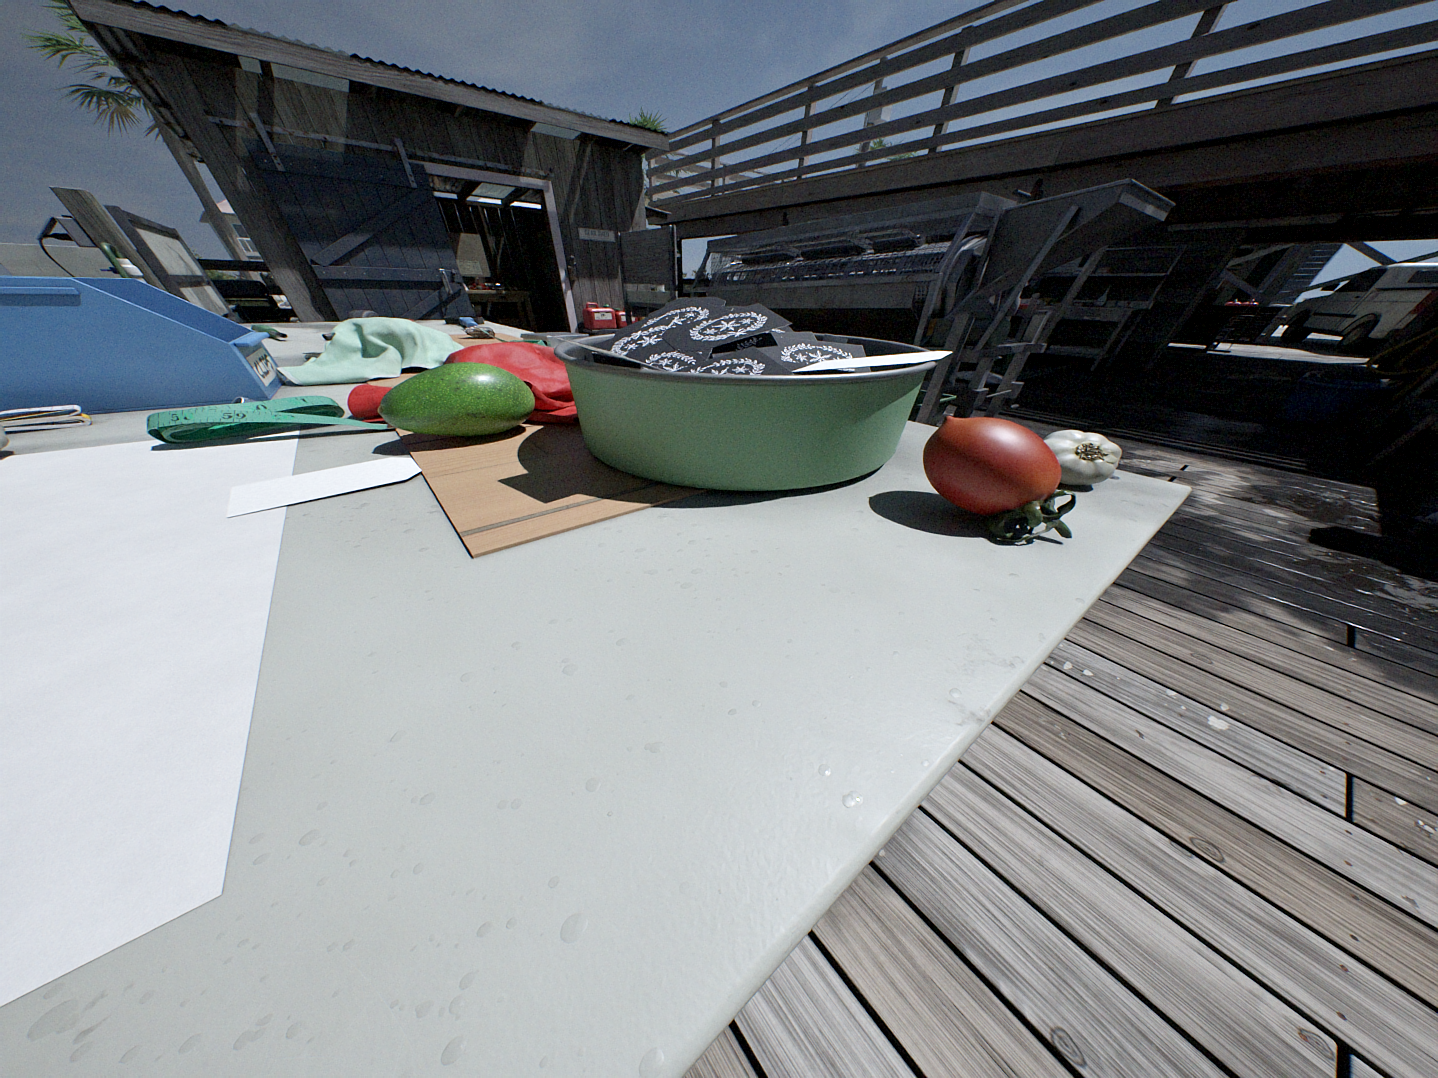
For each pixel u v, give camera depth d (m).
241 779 0.104
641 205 4.842
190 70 2.818
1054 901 0.641
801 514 0.234
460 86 3.352
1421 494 2.059
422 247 3.930
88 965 0.076
